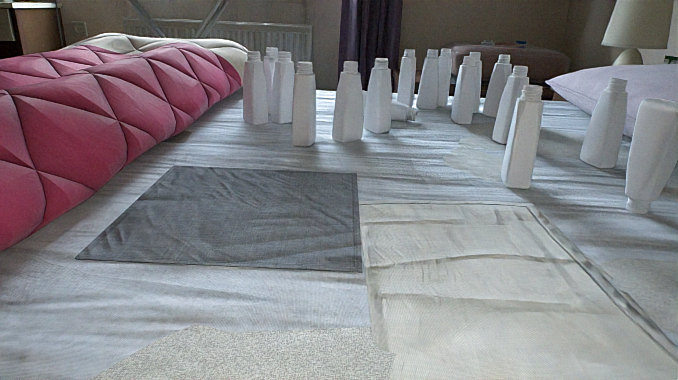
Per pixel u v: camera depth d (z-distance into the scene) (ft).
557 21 8.585
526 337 1.218
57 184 1.666
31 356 1.099
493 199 2.121
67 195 1.679
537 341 1.205
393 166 2.500
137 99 2.488
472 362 1.125
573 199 2.159
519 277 1.491
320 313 1.293
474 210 1.964
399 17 8.225
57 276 1.411
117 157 2.028
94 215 1.809
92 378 1.043
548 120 3.712
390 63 8.500
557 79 4.119
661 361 1.148
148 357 1.109
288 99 3.222
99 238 1.632
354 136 2.900
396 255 1.593
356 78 2.773
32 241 1.602
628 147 3.035
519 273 1.513
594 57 7.473
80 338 1.162
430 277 1.471
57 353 1.111
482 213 1.939
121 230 1.693
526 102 2.126
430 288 1.413
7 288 1.345
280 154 2.619
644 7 5.005
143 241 1.624
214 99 3.354
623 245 1.747
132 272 1.448
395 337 1.201
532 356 1.152
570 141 3.100
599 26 7.369
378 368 1.098
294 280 1.441
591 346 1.193
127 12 8.870
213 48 4.112
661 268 1.584
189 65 3.364
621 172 2.557
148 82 2.722
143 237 1.651
